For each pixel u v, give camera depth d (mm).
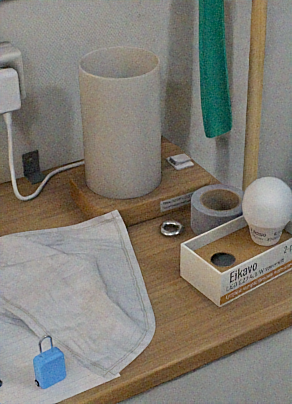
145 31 1145
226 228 973
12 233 1039
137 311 909
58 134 1153
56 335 877
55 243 1018
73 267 948
